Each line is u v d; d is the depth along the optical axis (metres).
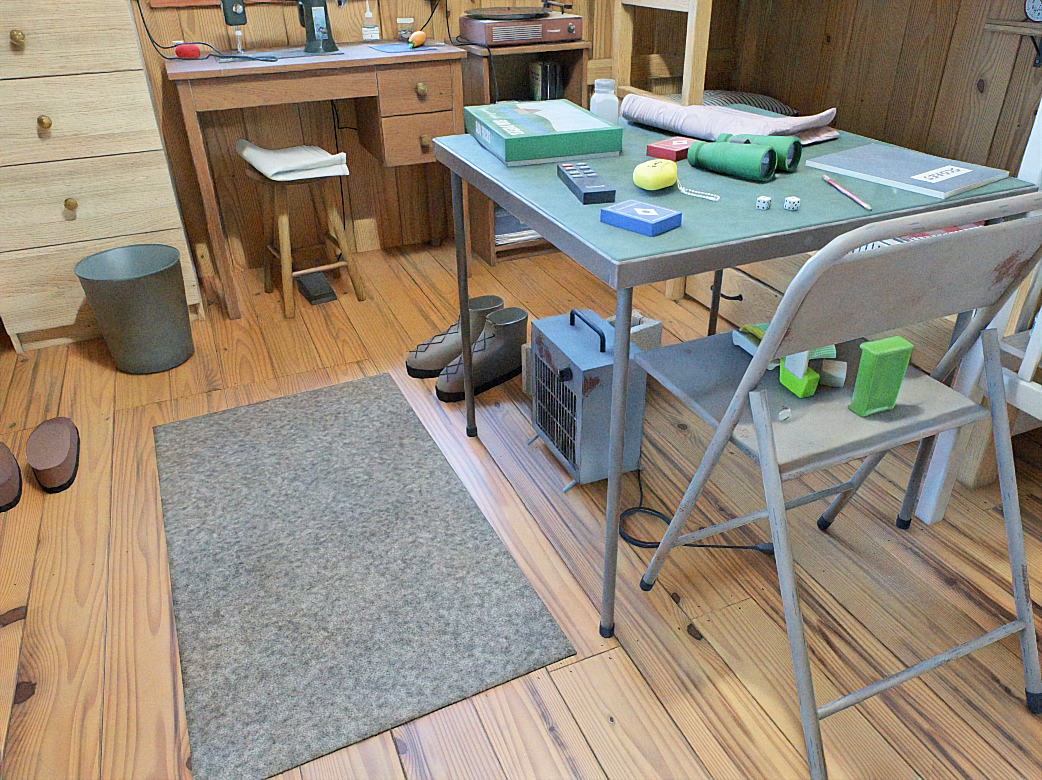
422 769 1.153
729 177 1.286
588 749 1.177
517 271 2.827
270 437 1.911
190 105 2.179
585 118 1.466
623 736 1.195
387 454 1.840
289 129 2.720
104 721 1.233
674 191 1.223
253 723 1.219
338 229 2.494
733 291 2.340
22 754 1.186
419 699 1.252
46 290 2.264
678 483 1.736
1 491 1.669
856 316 0.989
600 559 1.531
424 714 1.231
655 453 1.836
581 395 1.570
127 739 1.205
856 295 0.950
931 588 1.449
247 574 1.503
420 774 1.147
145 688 1.286
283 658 1.327
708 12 2.156
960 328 1.364
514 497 1.702
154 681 1.298
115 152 2.172
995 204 0.925
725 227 1.073
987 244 0.982
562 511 1.659
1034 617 1.385
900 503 1.663
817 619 1.390
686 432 1.910
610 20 2.998
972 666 1.296
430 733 1.205
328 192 2.441
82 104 2.090
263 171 2.259
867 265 0.909
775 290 2.184
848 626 1.375
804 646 1.040
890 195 1.186
